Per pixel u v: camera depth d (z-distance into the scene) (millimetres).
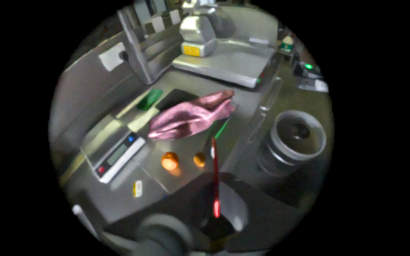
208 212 85
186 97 603
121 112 633
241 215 62
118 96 641
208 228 997
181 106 554
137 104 619
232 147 426
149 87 714
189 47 674
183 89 648
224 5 1953
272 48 603
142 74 697
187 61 687
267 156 1018
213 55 660
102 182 431
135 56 603
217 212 107
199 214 74
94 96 562
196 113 521
